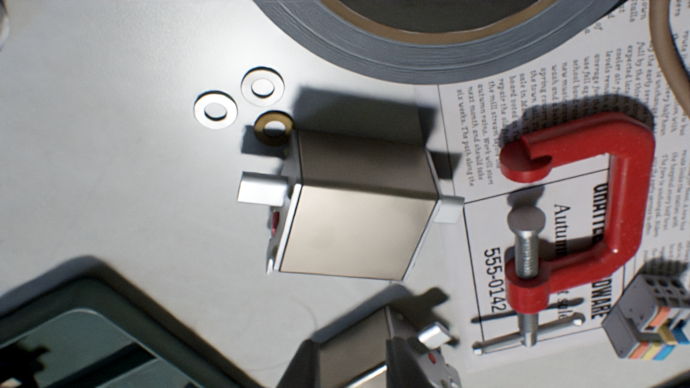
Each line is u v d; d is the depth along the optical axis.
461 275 0.300
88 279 0.266
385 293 0.301
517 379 0.359
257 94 0.228
